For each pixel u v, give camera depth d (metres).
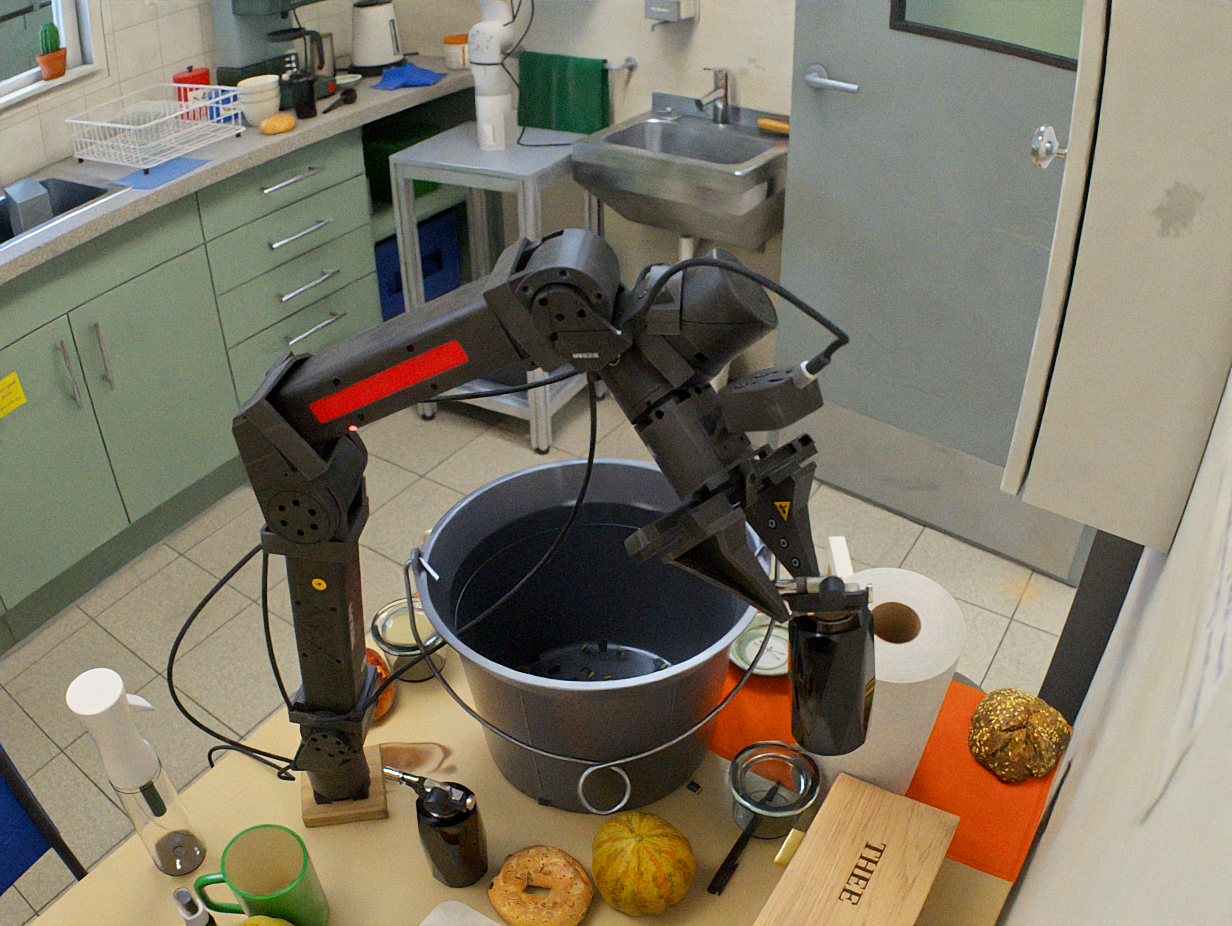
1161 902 0.223
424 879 0.884
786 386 0.561
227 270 2.279
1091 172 0.636
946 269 2.105
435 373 0.646
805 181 2.221
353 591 0.798
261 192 2.283
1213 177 0.552
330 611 0.781
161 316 2.156
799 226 2.291
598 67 2.546
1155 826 0.291
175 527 2.469
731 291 0.589
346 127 2.387
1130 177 0.590
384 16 2.655
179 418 2.299
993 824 0.914
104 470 2.147
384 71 2.620
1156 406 0.658
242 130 2.251
